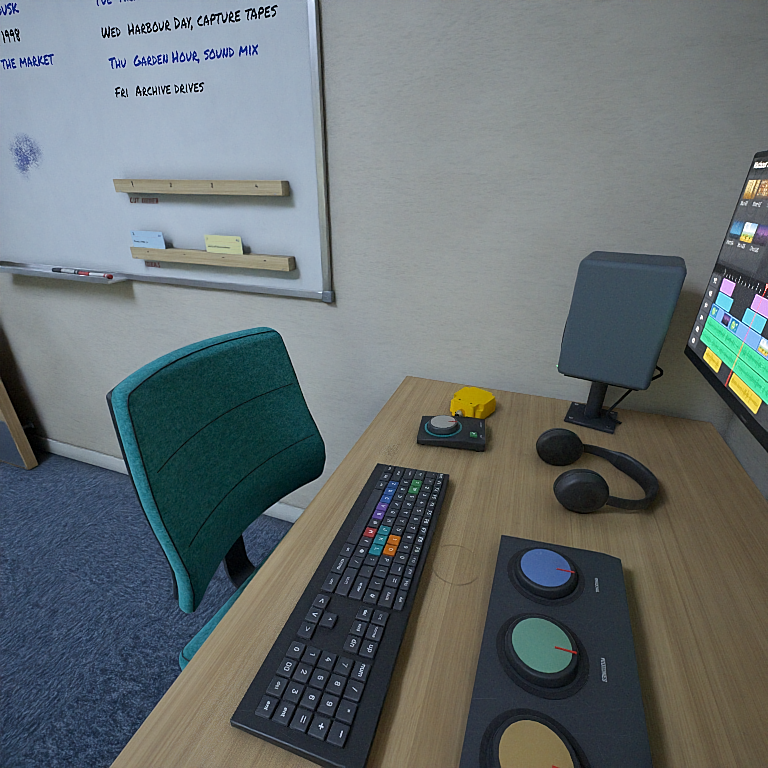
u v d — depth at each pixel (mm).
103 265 1424
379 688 414
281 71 975
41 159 1327
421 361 1174
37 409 1967
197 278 1308
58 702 1075
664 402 997
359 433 1359
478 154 918
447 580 549
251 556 1497
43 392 1891
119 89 1135
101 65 1125
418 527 610
